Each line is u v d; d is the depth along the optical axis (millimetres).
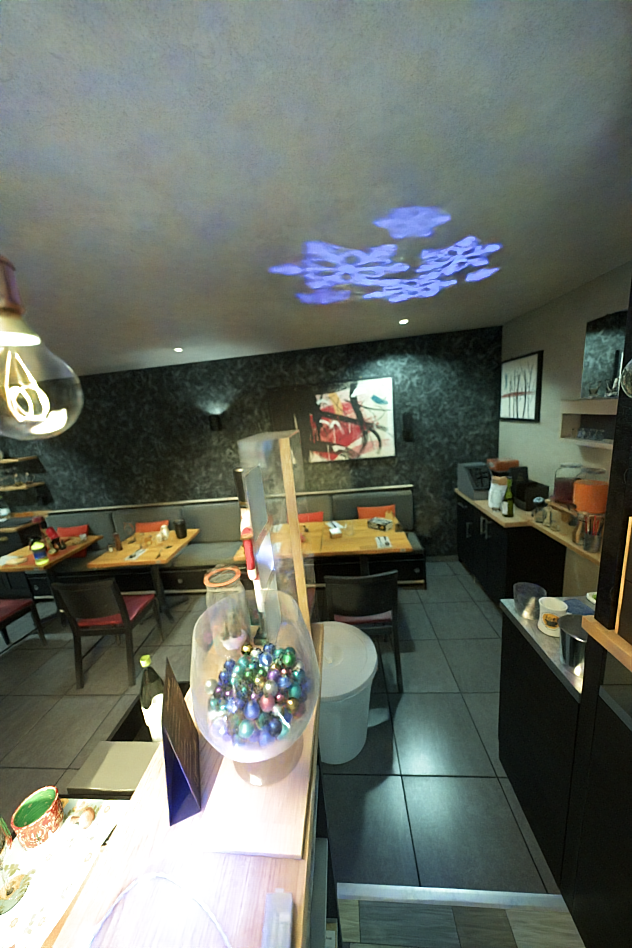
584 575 2217
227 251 1209
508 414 3000
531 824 1337
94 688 2310
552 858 1201
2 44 511
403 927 1125
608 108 743
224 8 494
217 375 3353
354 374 3236
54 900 652
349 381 3213
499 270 1664
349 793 1531
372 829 1393
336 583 1893
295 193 926
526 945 1063
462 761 1618
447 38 565
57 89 586
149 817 550
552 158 888
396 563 3096
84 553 3588
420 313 2337
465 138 789
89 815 772
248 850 488
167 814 552
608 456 1940
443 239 1280
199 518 3559
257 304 1812
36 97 596
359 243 1246
